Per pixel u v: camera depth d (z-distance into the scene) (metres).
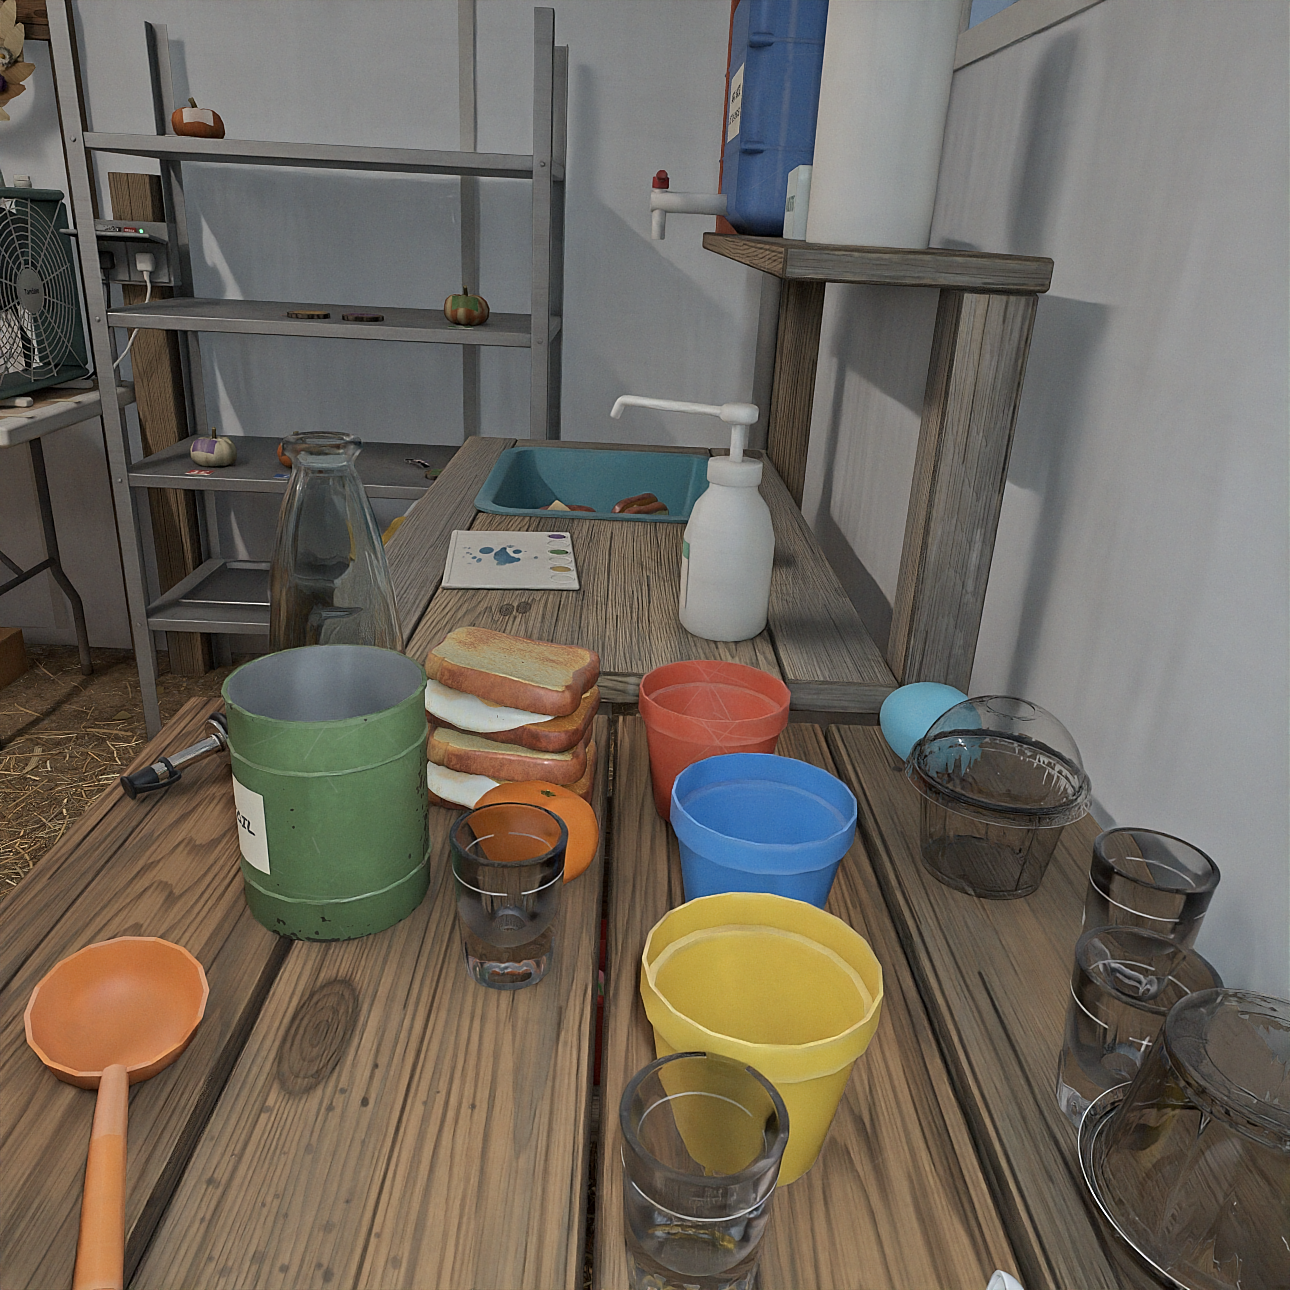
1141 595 0.722
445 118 2.402
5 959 0.497
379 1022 0.470
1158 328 0.718
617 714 2.671
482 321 2.182
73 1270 0.355
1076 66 0.877
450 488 1.466
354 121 2.404
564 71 2.315
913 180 0.894
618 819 0.640
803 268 0.778
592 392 2.627
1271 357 0.588
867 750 0.741
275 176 2.441
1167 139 0.716
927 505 0.852
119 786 0.647
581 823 0.559
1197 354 0.665
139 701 2.608
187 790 0.647
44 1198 0.380
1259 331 0.601
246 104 2.384
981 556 0.865
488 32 2.338
